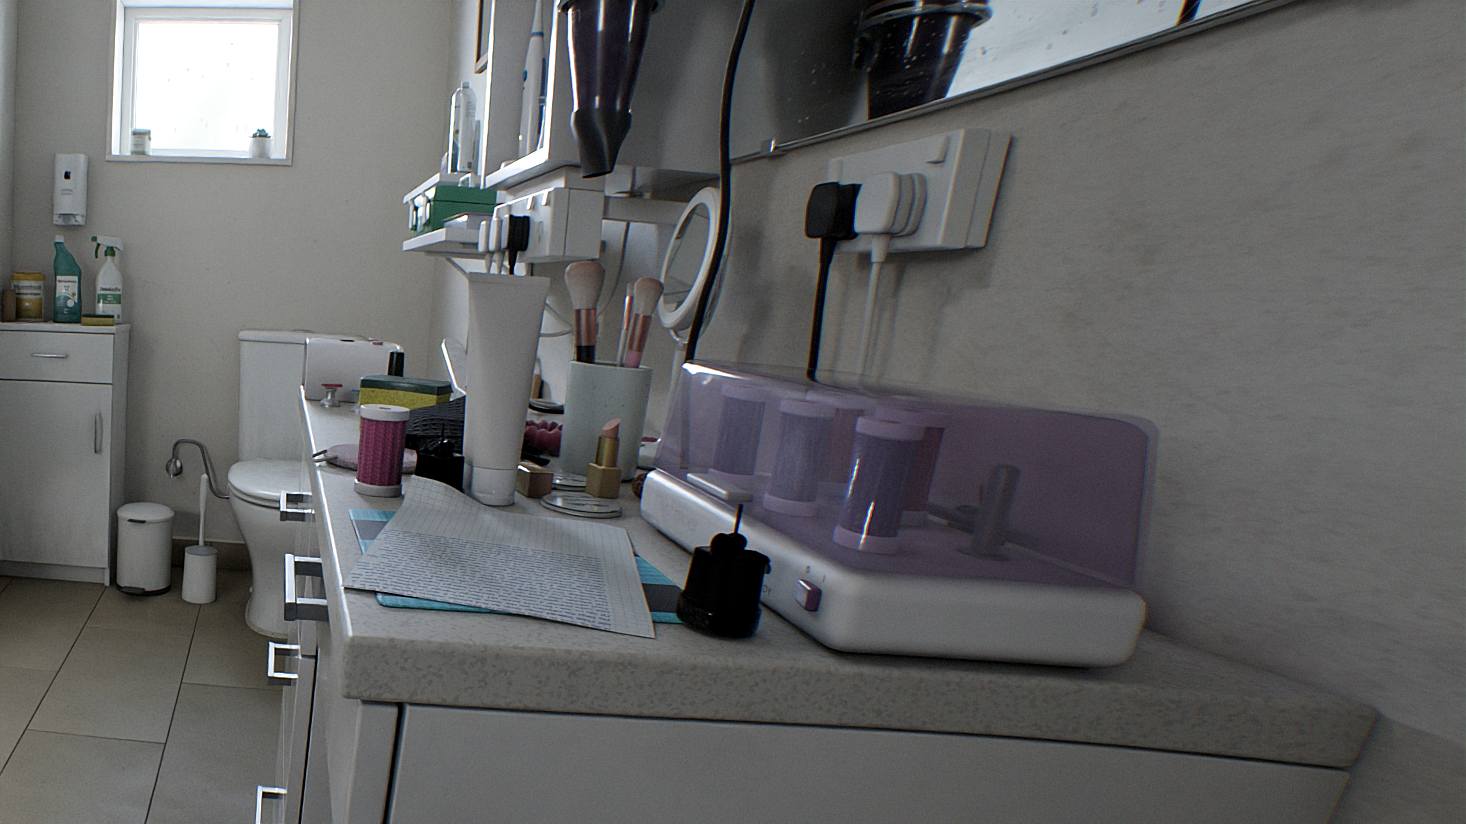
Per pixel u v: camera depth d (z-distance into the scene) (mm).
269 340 2636
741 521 445
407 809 393
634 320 683
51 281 2859
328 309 2772
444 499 598
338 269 2739
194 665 2250
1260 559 369
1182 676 350
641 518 599
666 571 480
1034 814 356
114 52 2649
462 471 608
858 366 581
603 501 620
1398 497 331
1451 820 314
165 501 2988
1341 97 357
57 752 1806
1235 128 391
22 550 2793
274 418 2701
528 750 379
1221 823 347
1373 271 342
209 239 2766
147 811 1614
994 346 513
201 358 2859
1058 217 472
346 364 1122
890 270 613
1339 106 357
